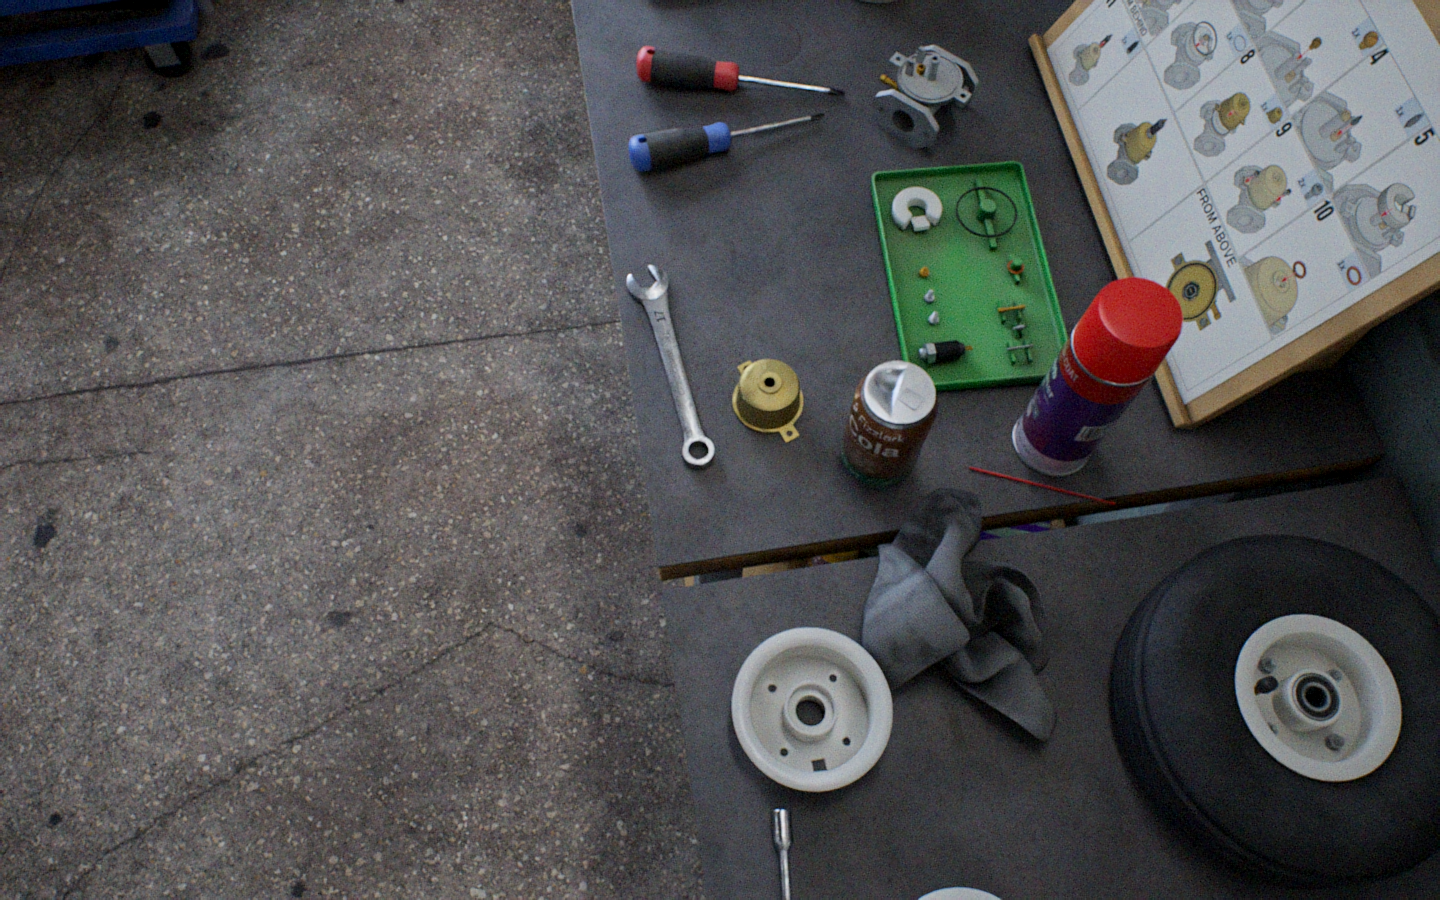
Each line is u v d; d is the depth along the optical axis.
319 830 1.631
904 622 0.821
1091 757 0.836
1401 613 0.803
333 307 2.015
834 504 0.919
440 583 1.796
